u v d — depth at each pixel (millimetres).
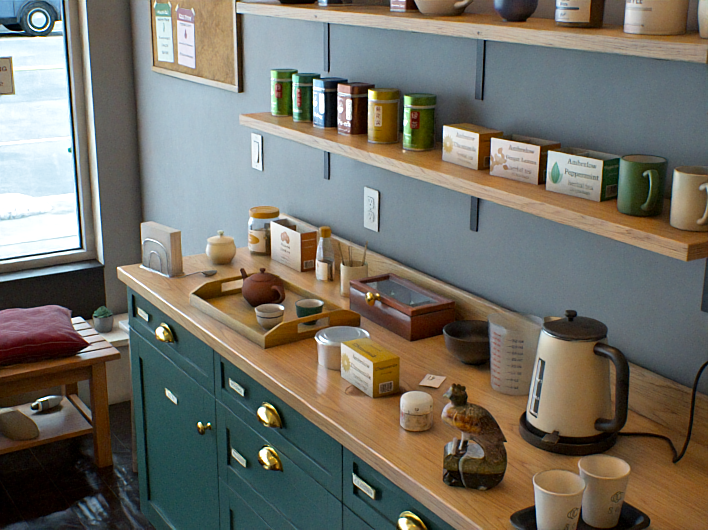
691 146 1854
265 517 2382
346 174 2886
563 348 1827
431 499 1722
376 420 1986
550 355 1845
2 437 3580
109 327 4188
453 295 2483
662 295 1965
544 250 2230
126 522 3317
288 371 2218
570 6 1842
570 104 2097
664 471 1795
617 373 1780
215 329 2464
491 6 2258
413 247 2657
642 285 2004
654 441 1905
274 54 3139
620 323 2070
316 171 3027
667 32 1692
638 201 1774
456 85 2405
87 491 3507
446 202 2506
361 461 1957
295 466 2206
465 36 2005
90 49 4064
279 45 3104
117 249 4332
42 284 4195
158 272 2891
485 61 2303
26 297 4172
